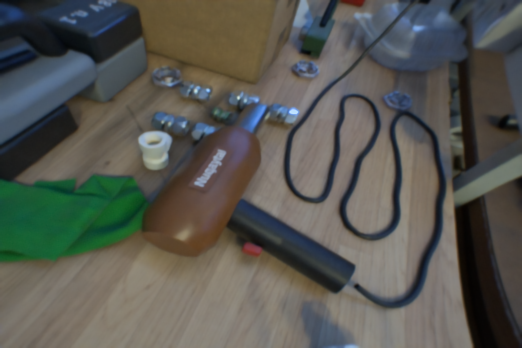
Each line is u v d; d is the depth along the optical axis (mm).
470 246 625
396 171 475
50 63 374
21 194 349
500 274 388
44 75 360
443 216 432
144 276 321
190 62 567
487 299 388
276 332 306
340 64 656
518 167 404
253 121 417
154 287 315
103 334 285
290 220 390
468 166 536
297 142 484
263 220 334
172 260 335
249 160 358
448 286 366
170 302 309
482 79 699
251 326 306
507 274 390
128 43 458
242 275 336
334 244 378
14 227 313
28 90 342
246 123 410
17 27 328
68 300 298
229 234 365
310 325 315
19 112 334
